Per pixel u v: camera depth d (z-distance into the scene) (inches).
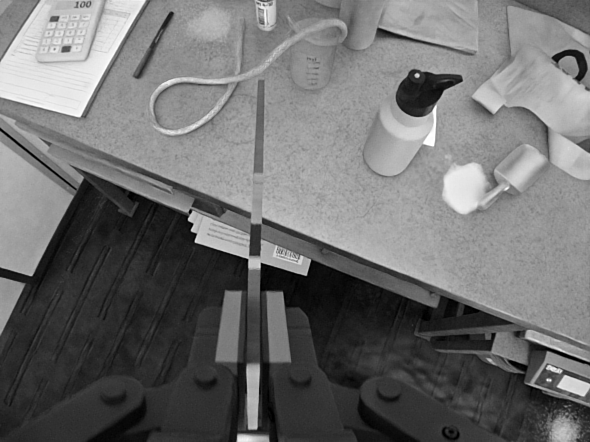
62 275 54.59
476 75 26.86
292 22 26.94
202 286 55.17
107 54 26.02
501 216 23.84
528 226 23.72
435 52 27.26
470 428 2.90
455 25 27.92
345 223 23.31
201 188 23.59
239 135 24.69
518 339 37.71
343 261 51.82
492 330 35.18
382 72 26.50
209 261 56.23
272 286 55.59
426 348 53.83
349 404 3.41
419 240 23.19
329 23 22.43
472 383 52.54
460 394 52.06
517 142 25.43
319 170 24.21
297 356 4.02
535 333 34.77
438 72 26.74
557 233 23.67
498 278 22.69
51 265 54.92
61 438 2.53
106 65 25.74
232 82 25.09
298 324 4.58
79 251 55.75
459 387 52.35
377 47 27.12
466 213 23.80
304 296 55.36
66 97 24.92
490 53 27.53
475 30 27.61
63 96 24.94
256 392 5.54
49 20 25.96
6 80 25.23
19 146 42.25
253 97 25.52
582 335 21.82
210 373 3.31
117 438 2.80
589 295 22.56
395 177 24.28
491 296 22.36
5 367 50.25
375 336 54.11
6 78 25.28
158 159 24.02
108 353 51.80
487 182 24.46
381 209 23.65
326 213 23.45
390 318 54.90
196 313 54.05
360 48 26.69
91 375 50.78
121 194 53.05
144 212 57.90
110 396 2.92
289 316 4.72
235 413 3.42
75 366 50.99
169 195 32.61
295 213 23.37
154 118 24.41
